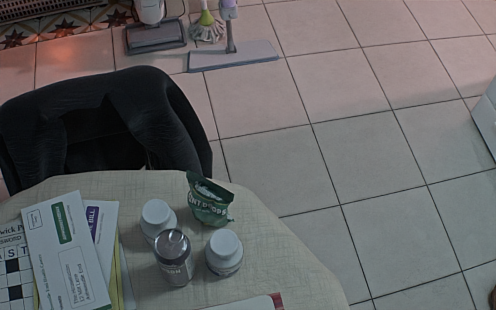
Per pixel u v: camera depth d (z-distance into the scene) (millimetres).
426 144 1825
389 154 1796
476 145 1829
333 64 2027
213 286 749
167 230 658
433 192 1714
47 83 1946
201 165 1284
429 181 1738
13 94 1915
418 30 2165
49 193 821
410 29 2166
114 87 939
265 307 725
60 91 931
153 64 2005
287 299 739
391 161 1780
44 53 2037
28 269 744
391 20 2192
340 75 1996
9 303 711
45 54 2034
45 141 1001
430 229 1635
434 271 1552
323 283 749
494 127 1712
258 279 756
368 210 1673
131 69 966
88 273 733
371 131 1850
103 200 822
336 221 1649
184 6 2072
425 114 1902
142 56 2028
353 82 1978
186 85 1947
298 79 1977
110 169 1319
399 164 1774
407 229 1635
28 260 752
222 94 1927
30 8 2061
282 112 1887
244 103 1905
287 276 756
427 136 1845
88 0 2148
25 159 996
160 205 723
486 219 1656
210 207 755
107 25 2123
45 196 818
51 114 902
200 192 733
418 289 1519
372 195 1704
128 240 786
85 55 2030
